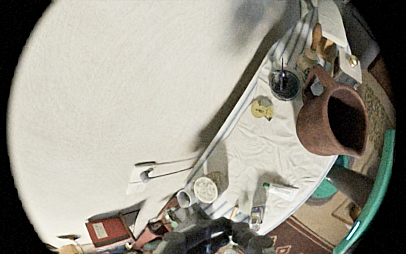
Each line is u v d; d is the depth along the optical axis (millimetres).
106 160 228
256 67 500
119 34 115
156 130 307
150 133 297
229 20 231
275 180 255
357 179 160
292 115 251
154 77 216
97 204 257
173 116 323
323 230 404
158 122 296
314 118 123
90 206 232
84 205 207
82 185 187
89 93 133
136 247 935
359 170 318
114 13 83
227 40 278
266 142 285
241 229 78
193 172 403
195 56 250
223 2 178
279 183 246
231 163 331
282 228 722
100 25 81
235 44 309
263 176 276
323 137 103
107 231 264
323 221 458
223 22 226
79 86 112
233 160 329
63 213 122
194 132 451
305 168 213
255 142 302
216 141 369
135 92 205
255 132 305
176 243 52
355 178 180
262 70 304
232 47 310
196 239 64
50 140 88
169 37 179
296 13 461
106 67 135
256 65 488
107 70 139
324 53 170
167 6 129
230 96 485
